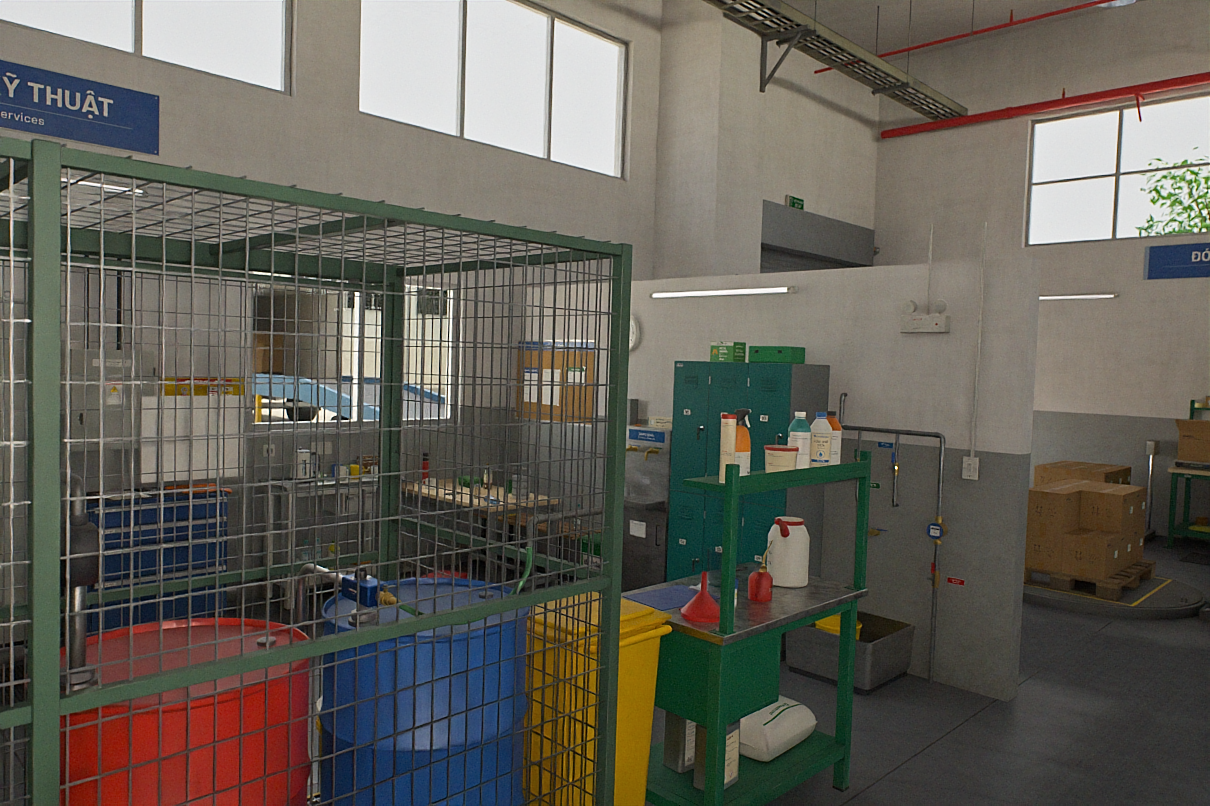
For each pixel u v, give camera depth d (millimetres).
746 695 3124
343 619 2271
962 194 11326
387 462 3217
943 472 4825
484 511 5990
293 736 1891
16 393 4703
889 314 5080
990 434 4675
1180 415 9630
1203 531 8963
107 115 5282
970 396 4749
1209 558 8539
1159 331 9764
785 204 10601
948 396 4836
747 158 8675
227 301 5872
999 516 4646
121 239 2522
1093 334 10243
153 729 1660
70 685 1743
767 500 5156
